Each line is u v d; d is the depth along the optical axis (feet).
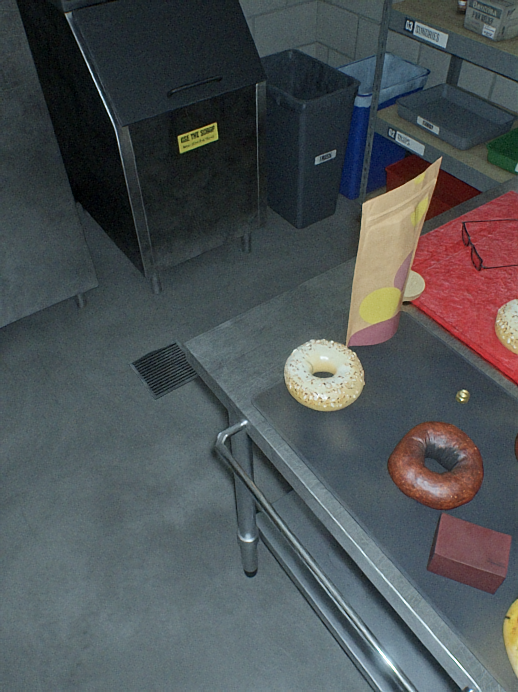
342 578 4.294
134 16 5.631
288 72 8.212
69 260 6.533
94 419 6.317
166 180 6.424
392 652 3.951
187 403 6.437
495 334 2.989
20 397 6.544
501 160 6.439
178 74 5.845
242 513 4.202
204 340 3.025
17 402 6.497
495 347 2.928
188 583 5.106
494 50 5.699
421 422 2.637
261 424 2.662
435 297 3.185
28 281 6.387
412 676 3.851
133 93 5.657
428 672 3.865
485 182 6.474
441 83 8.236
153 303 7.541
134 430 6.209
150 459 5.963
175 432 6.181
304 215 8.368
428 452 2.444
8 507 5.634
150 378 6.682
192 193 6.747
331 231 8.499
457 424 2.626
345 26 9.255
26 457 6.011
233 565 5.205
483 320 3.058
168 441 6.106
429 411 2.677
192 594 5.041
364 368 2.860
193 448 6.042
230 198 7.139
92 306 7.527
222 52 6.039
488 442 2.558
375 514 2.341
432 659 3.917
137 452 6.023
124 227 6.930
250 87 6.330
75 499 5.677
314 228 8.557
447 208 7.409
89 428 6.239
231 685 4.564
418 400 2.721
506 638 1.959
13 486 5.787
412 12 6.384
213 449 6.028
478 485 2.312
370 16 8.751
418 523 2.312
